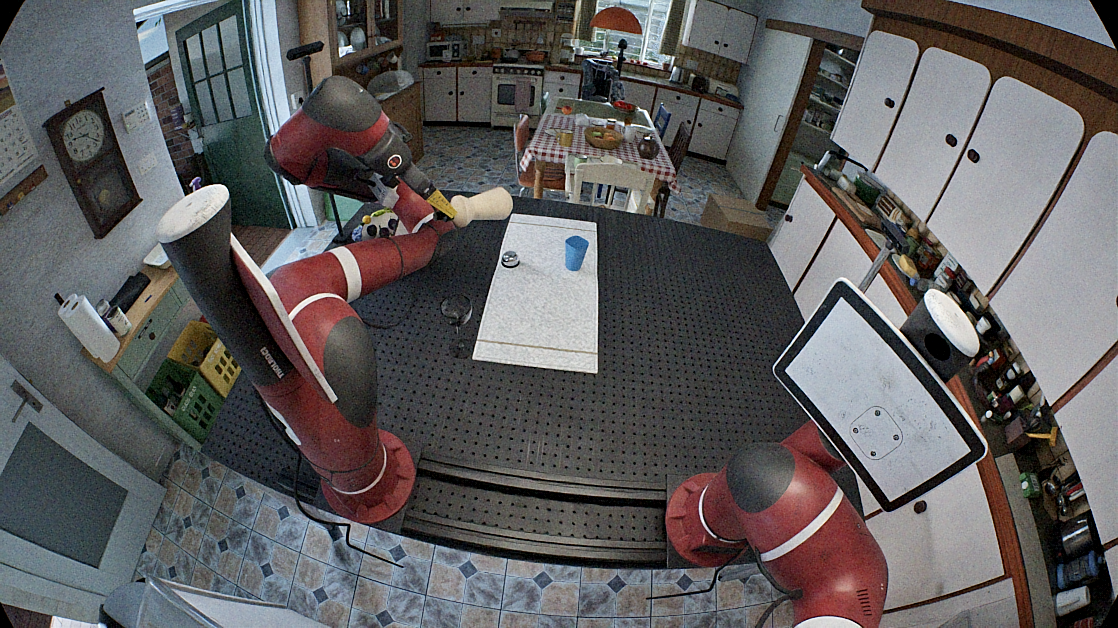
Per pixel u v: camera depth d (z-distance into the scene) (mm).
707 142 4172
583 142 2236
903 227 1445
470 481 704
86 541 466
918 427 242
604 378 932
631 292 1160
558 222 1381
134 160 804
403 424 786
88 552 456
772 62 2887
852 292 293
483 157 3667
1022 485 441
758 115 3348
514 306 1064
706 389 935
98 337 606
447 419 811
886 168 1251
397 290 1068
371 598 1075
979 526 513
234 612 526
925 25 711
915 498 244
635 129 2262
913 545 775
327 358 414
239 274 250
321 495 598
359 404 441
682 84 3889
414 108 3093
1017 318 559
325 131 410
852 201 1572
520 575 1246
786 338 1098
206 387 1255
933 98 833
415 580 1168
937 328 207
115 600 288
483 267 1172
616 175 1535
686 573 1278
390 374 871
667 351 1012
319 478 661
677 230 1452
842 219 1581
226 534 1058
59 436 453
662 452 805
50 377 468
